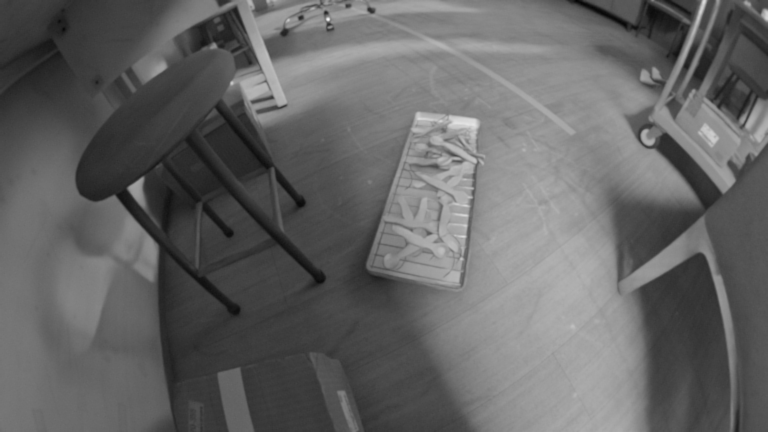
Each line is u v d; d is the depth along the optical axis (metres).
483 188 0.672
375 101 0.937
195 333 0.549
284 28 1.599
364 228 0.652
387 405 0.441
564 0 2.073
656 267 0.351
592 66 1.036
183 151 0.613
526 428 0.375
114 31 0.269
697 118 0.454
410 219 0.627
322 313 0.553
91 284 0.353
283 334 0.535
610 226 0.562
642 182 0.618
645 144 0.680
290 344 0.523
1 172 0.138
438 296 0.544
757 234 0.114
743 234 0.141
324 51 1.306
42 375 0.148
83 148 0.404
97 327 0.327
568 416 0.367
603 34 1.393
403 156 0.746
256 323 0.554
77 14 0.180
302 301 0.572
